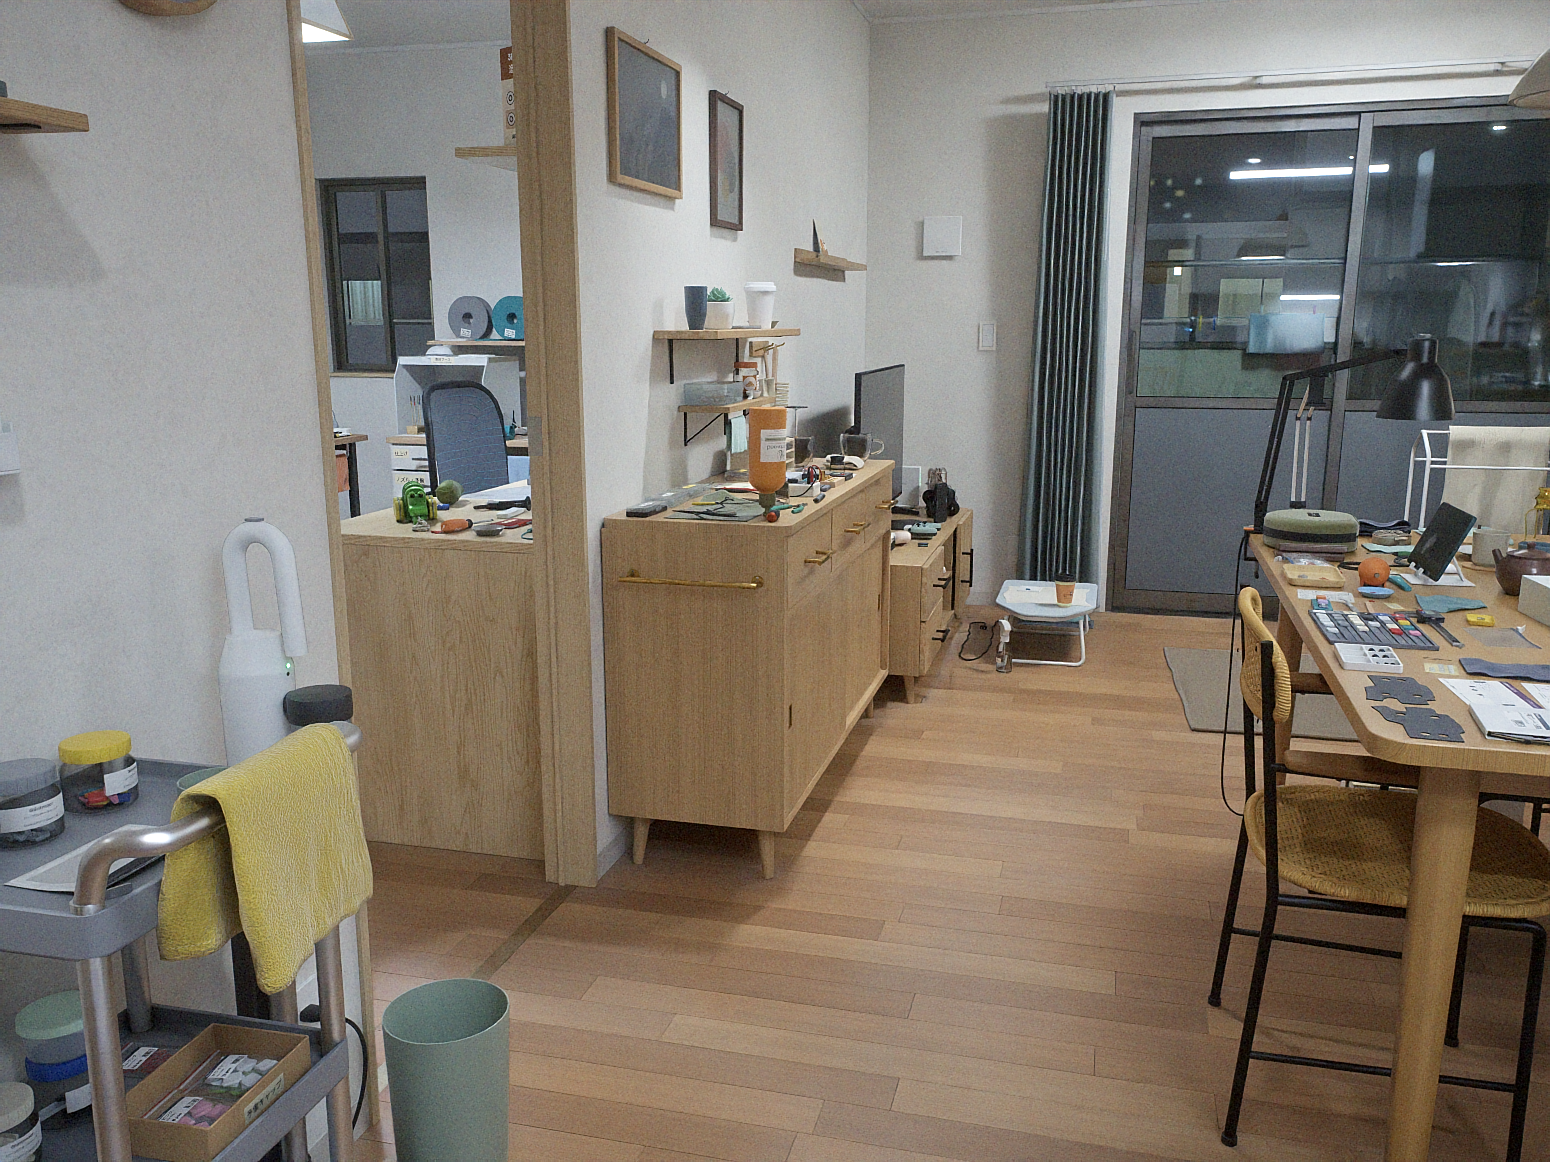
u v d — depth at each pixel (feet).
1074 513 17.344
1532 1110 6.609
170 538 4.862
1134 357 17.004
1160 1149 6.266
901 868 9.427
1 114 3.699
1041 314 16.691
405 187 19.426
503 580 9.183
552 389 8.431
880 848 9.782
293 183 5.465
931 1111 6.551
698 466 10.959
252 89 5.187
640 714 9.107
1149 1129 6.417
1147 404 17.253
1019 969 7.972
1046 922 8.592
